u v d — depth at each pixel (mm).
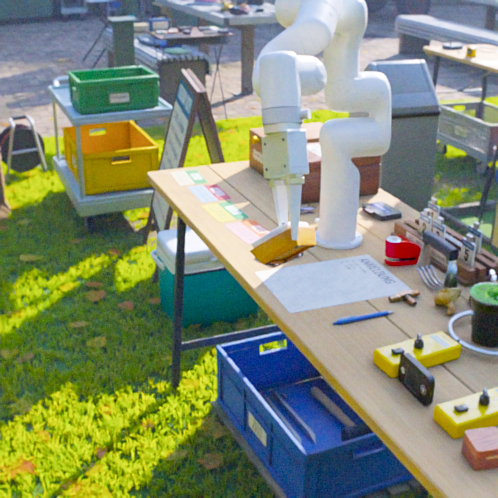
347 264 1831
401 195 4004
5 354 2819
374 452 2050
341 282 1742
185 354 2869
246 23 6352
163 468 2259
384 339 1512
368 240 1969
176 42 5707
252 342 2478
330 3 1582
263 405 2147
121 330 2990
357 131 1821
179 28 5822
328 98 1818
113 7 12504
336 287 1719
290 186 1385
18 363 2805
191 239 3033
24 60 8747
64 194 4502
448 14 13706
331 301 1657
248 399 2275
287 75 1380
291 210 1393
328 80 1806
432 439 1218
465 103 5275
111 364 2816
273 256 1435
